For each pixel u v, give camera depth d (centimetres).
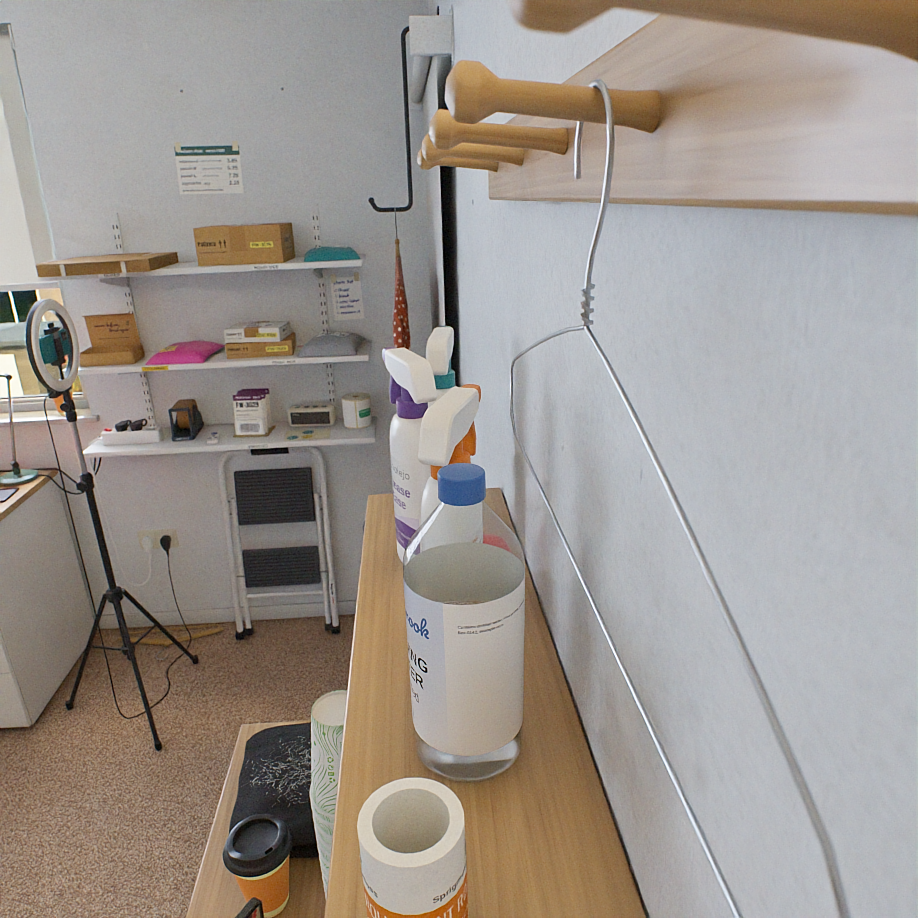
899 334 16.2
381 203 229.8
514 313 75.2
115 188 221.6
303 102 216.9
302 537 272.4
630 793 40.5
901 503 16.4
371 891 32.0
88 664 257.8
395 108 219.6
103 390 245.3
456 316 163.2
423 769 48.2
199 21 206.3
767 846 23.8
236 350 222.3
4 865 176.8
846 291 18.1
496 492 92.9
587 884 39.6
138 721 228.4
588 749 49.5
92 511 207.5
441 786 34.4
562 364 53.0
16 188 221.2
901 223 15.8
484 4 84.8
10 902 166.9
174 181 222.3
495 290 90.0
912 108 12.9
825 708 20.0
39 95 209.9
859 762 18.4
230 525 261.1
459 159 68.5
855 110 14.6
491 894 39.2
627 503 38.5
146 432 232.5
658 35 25.3
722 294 25.4
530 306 65.2
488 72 24.8
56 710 233.9
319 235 230.7
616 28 35.4
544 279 58.0
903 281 15.9
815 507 20.1
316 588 281.3
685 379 29.3
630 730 40.0
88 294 232.9
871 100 14.0
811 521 20.4
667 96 24.9
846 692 19.0
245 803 91.3
